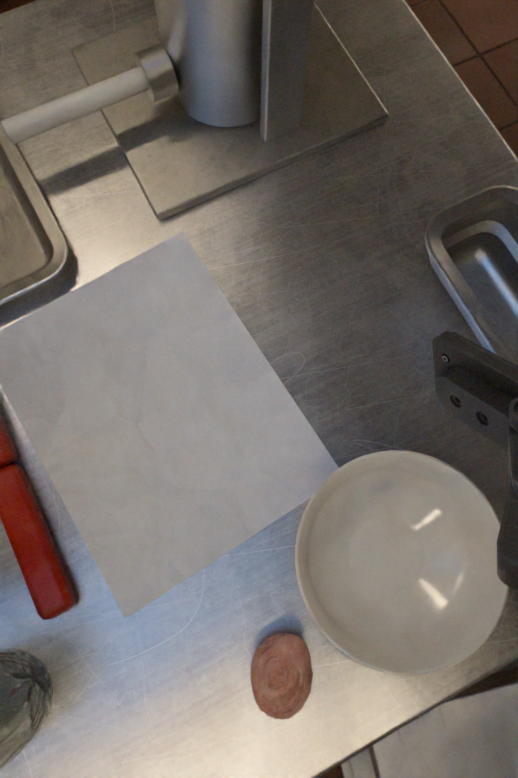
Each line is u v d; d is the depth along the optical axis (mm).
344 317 534
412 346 528
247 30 464
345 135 575
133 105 577
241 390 514
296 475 495
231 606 468
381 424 509
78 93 516
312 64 593
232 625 464
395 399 515
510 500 156
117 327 528
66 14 620
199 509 486
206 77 508
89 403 508
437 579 463
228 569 475
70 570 473
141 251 548
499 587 422
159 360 520
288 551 480
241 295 538
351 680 455
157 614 465
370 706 450
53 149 576
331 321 533
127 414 506
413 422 510
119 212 559
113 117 573
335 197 567
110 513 485
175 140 567
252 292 539
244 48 480
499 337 463
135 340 525
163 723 445
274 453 500
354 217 562
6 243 547
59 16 619
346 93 584
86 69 587
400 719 448
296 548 423
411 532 477
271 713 421
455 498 458
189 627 463
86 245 549
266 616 466
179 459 497
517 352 527
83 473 493
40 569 452
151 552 477
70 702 448
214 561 477
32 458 496
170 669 455
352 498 473
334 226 559
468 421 196
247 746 442
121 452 497
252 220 559
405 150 582
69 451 498
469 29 1747
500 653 462
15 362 518
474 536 454
